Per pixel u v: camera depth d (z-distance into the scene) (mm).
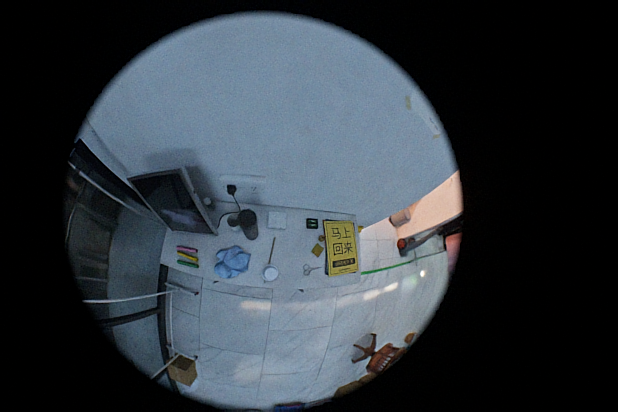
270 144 312
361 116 174
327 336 894
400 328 633
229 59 109
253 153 349
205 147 329
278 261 555
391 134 173
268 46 85
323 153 310
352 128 212
